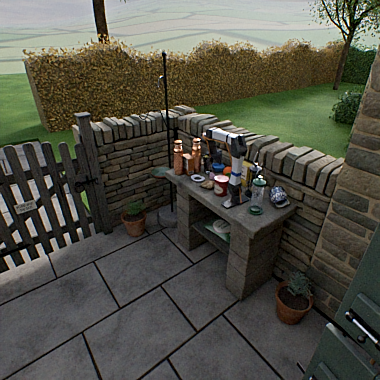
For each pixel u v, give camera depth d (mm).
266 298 2008
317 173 1607
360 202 1442
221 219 2251
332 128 5628
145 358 1625
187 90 6846
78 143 2093
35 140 4896
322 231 1695
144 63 5892
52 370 1561
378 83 1202
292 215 1859
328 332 766
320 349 814
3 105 7081
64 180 2150
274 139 2008
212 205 1757
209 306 1942
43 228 2183
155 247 2477
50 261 2317
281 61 8758
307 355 1651
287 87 9492
